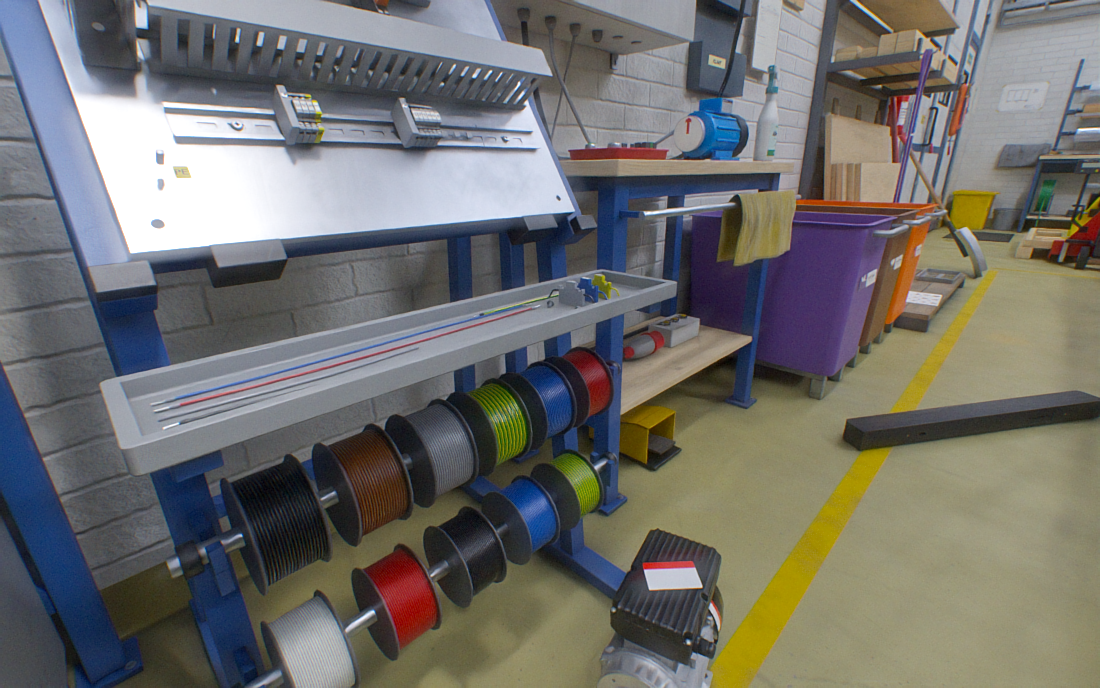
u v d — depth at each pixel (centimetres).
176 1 41.3
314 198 51.8
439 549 67.0
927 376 192.3
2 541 62.7
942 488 125.3
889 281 194.3
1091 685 77.5
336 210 52.9
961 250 371.0
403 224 57.5
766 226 127.8
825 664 81.1
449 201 62.8
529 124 77.3
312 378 43.8
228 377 44.8
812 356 167.8
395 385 42.3
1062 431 151.7
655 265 183.5
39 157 67.1
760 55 196.0
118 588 84.9
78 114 42.1
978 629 87.0
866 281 164.0
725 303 184.9
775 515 116.0
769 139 140.8
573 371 73.0
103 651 77.9
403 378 42.7
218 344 87.5
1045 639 85.1
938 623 88.2
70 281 72.1
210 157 46.7
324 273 97.8
